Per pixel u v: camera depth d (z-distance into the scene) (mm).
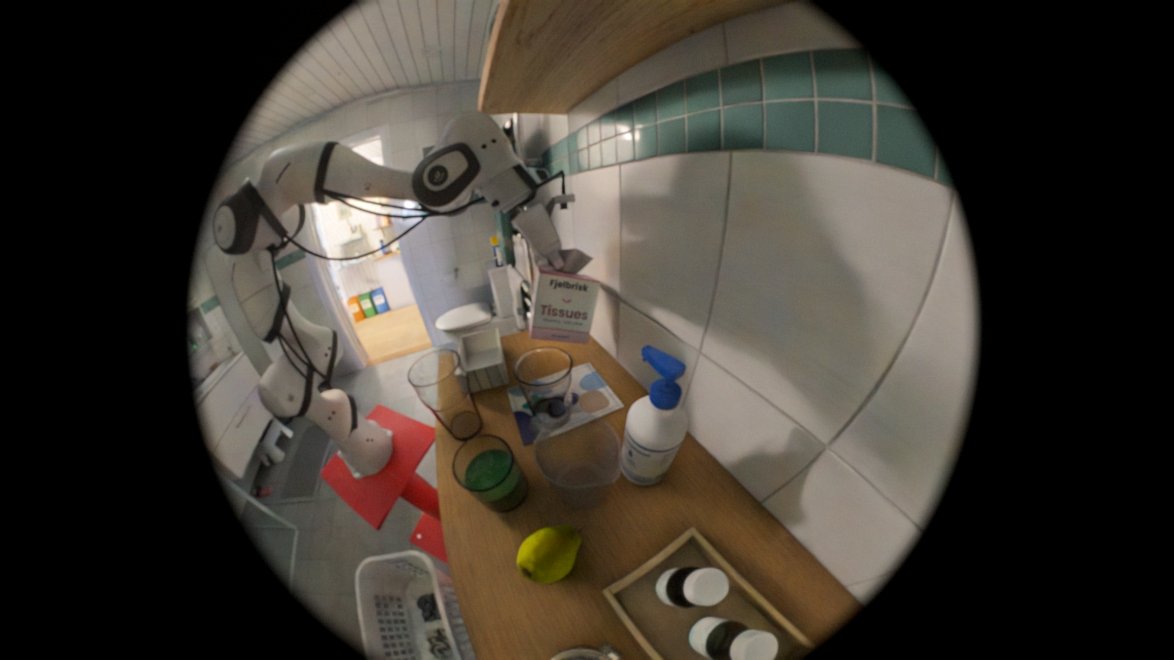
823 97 69
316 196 181
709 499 246
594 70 223
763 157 143
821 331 144
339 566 387
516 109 347
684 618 117
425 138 1263
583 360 537
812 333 153
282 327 223
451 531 214
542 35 136
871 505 81
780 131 117
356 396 1452
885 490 71
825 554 111
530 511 253
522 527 232
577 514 250
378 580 366
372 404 1401
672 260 300
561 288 400
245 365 591
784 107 102
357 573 315
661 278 331
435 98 1118
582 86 275
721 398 276
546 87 270
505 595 152
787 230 152
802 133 101
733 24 81
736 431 259
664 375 202
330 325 1456
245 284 140
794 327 170
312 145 140
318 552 382
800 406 172
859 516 89
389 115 1009
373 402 1420
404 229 1532
